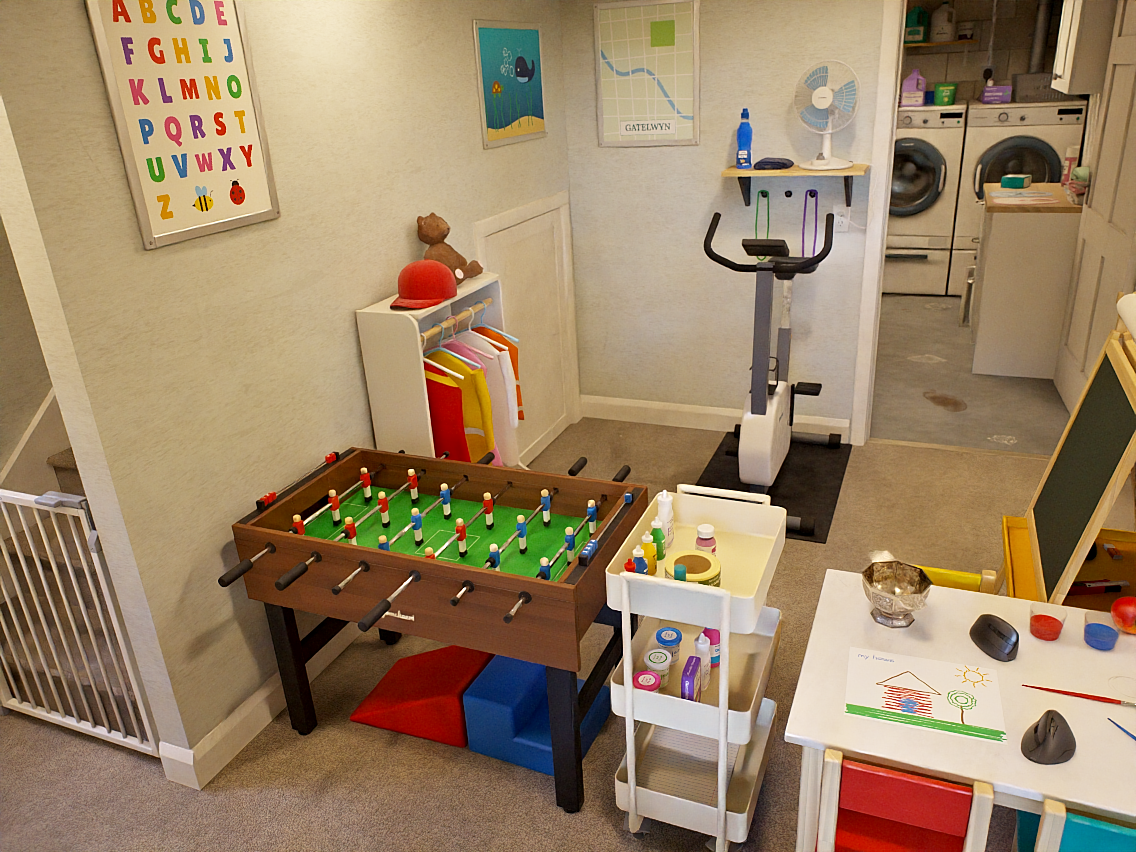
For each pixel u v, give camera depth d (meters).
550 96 3.730
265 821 2.101
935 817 1.468
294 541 2.059
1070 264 4.340
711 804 1.934
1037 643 1.788
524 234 3.634
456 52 2.998
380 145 2.652
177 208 1.966
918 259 6.159
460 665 2.366
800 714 1.633
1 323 2.679
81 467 1.911
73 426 1.867
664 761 2.061
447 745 2.306
